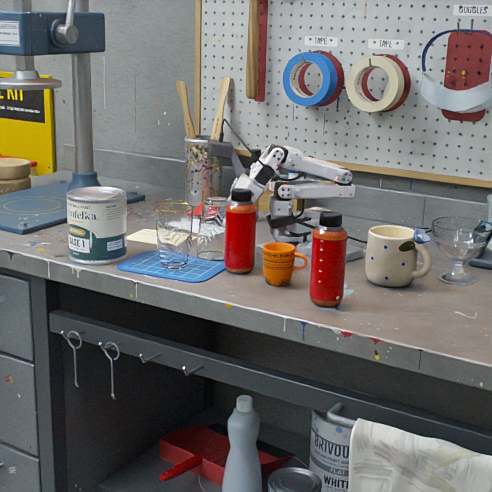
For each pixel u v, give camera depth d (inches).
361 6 67.55
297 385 51.20
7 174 76.80
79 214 56.62
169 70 80.40
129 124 84.64
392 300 51.89
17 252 59.96
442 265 59.35
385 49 67.35
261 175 56.41
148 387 75.31
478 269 58.63
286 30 71.63
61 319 61.11
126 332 58.29
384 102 65.78
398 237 55.99
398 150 68.84
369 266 54.42
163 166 82.42
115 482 71.27
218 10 74.73
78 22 70.43
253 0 70.68
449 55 64.72
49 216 68.30
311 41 70.64
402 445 45.46
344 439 67.15
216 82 76.68
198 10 75.66
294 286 54.04
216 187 74.93
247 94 73.06
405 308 50.55
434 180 67.65
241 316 50.50
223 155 57.14
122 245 58.38
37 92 89.49
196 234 65.77
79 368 66.25
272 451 76.49
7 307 63.61
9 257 60.45
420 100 66.82
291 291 53.07
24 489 67.97
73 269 57.24
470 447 45.96
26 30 65.54
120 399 71.86
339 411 49.19
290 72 69.67
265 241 64.30
